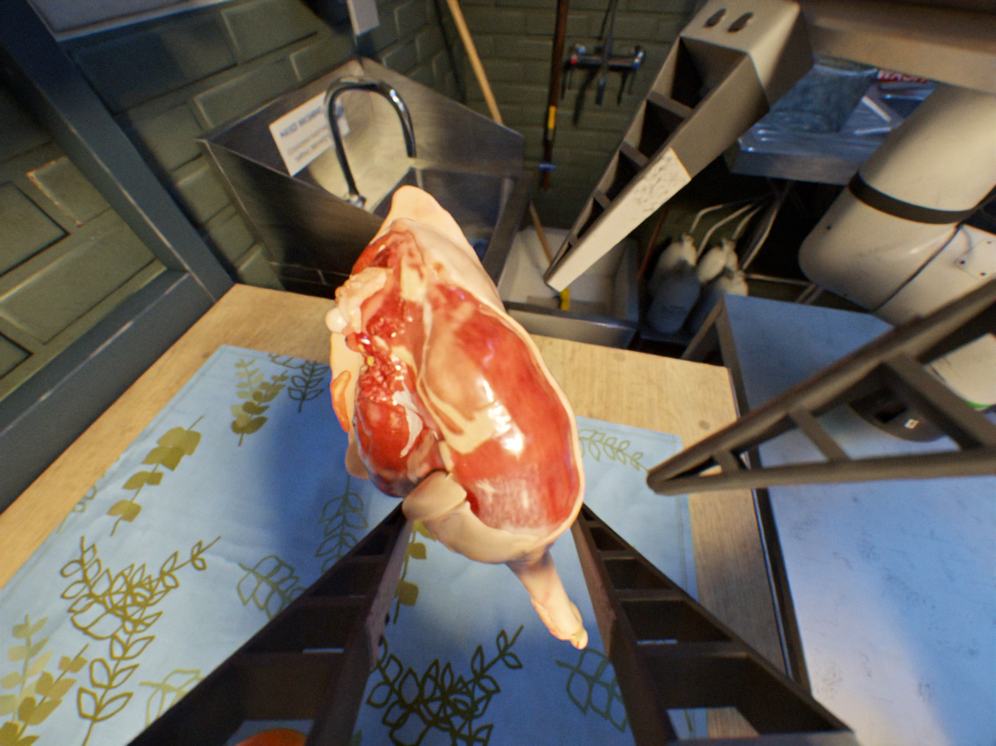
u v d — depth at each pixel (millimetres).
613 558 104
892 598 406
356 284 113
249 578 281
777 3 85
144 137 404
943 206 398
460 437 99
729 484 66
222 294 488
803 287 1687
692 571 284
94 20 345
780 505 470
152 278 440
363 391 115
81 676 244
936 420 54
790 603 407
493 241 633
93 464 339
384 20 795
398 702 237
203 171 475
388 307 112
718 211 1512
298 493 322
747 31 89
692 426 365
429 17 994
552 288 128
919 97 1002
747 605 271
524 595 275
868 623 392
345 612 89
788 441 527
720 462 68
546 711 235
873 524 455
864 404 544
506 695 240
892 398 514
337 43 671
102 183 357
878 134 848
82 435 358
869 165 440
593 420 368
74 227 363
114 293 407
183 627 262
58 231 348
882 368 57
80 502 317
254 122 506
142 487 325
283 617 85
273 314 464
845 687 359
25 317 337
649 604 90
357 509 314
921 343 53
